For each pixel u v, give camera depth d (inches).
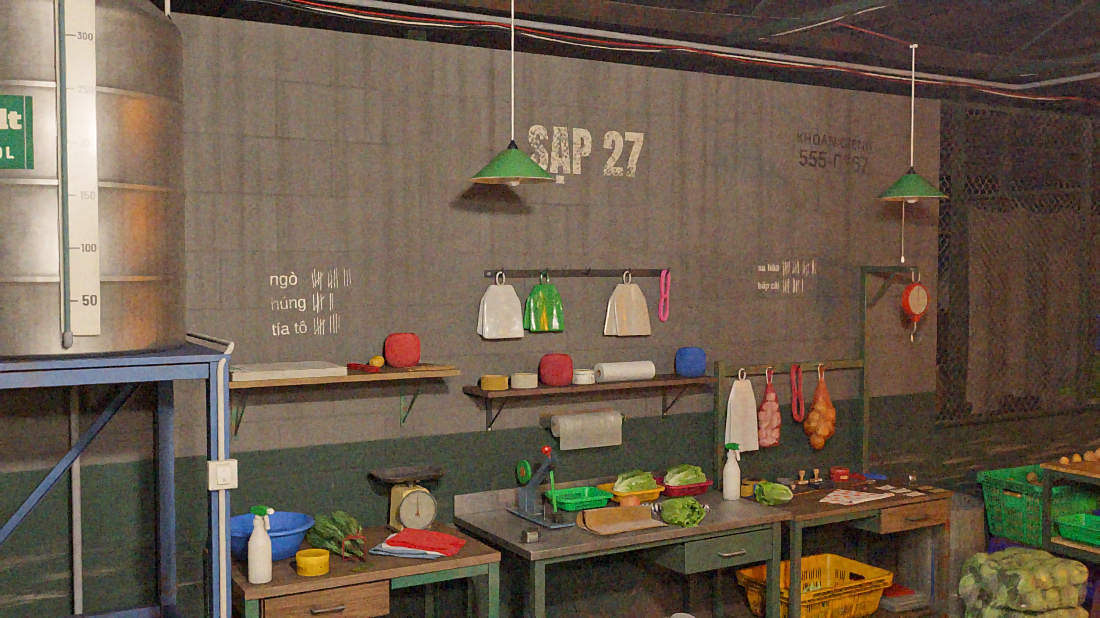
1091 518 205.55
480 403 166.04
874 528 181.17
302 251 150.94
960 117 379.70
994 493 219.22
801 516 171.06
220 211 145.02
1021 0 219.03
